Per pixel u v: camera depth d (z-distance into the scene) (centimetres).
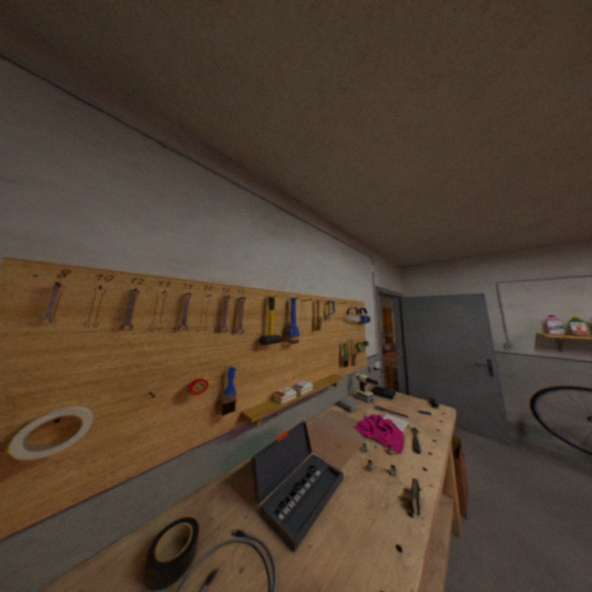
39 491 41.8
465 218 147.5
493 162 93.2
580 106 67.8
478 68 57.8
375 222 155.9
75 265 51.9
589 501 130.5
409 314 267.4
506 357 209.1
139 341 57.2
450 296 238.2
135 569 45.5
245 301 85.5
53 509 42.9
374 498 63.7
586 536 109.7
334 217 148.7
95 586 42.6
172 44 53.5
